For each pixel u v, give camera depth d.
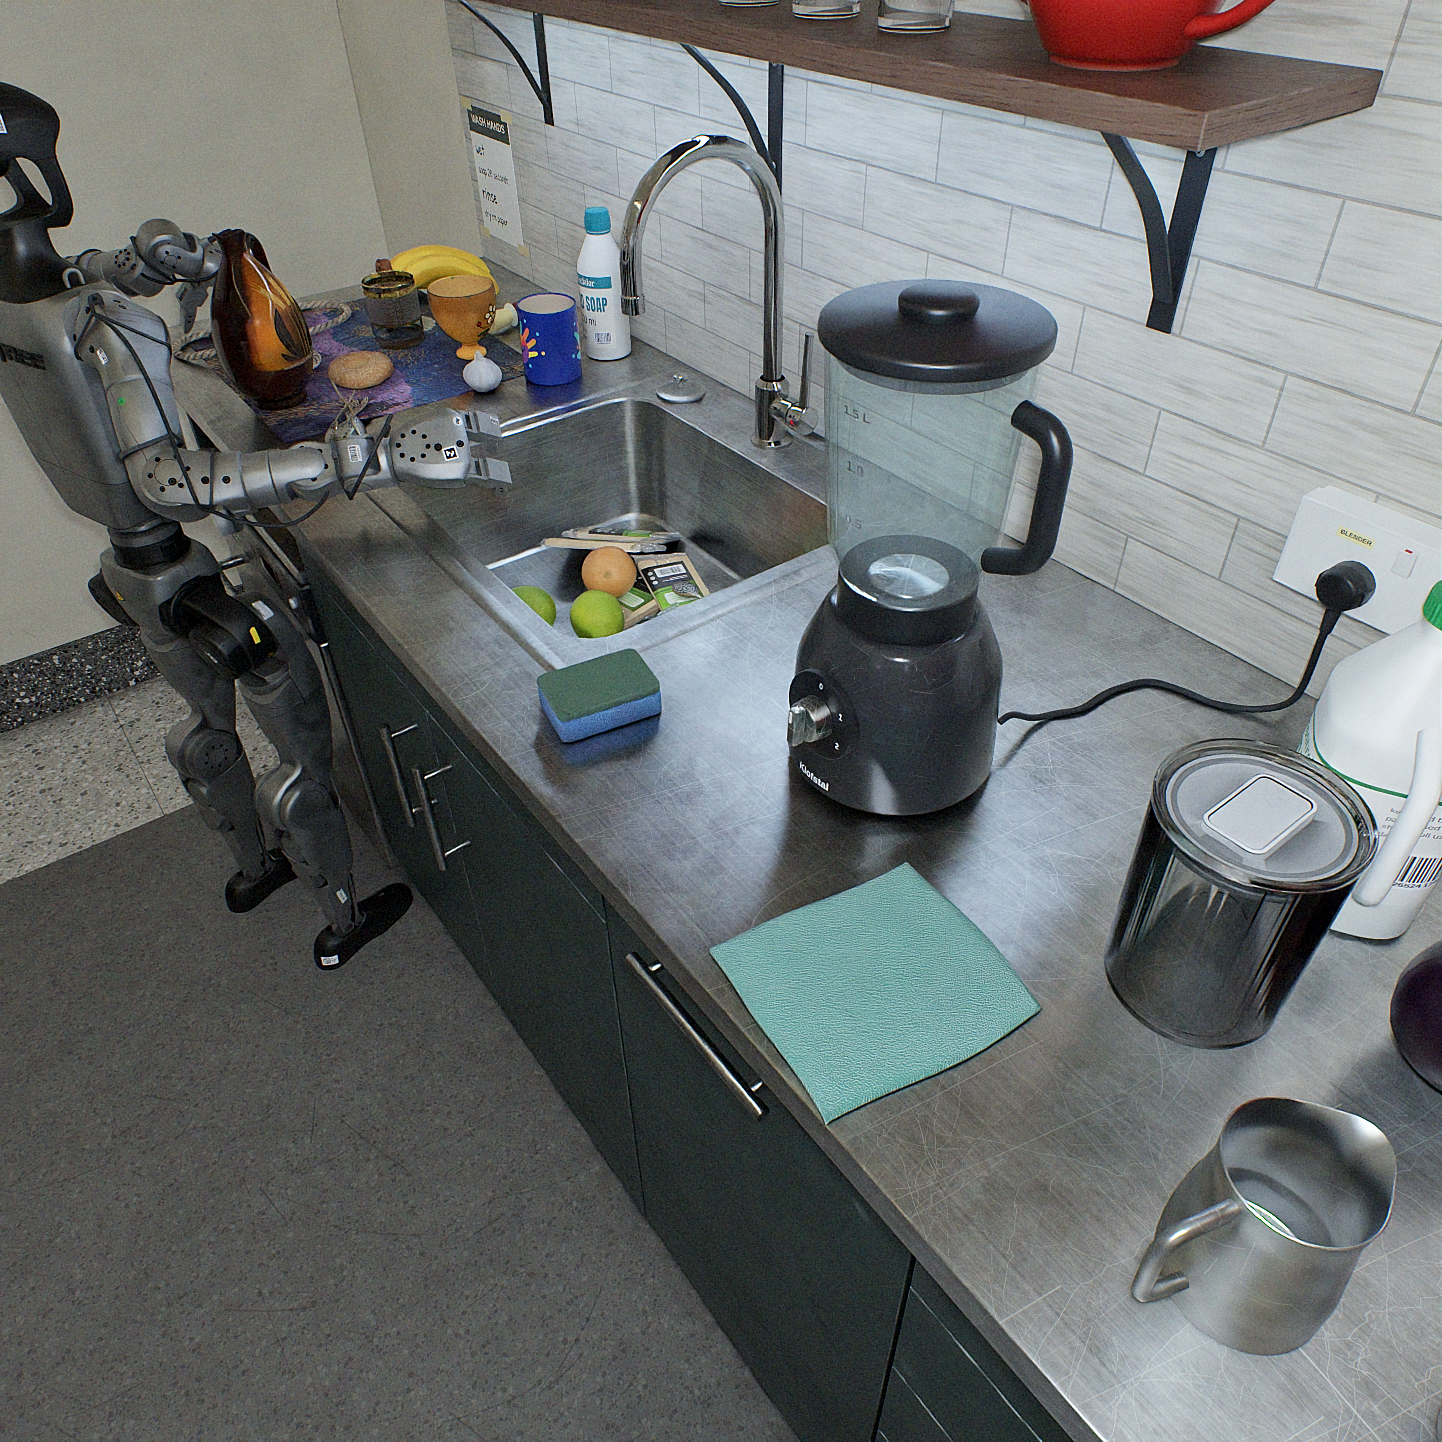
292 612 1.618
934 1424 0.818
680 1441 1.311
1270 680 0.973
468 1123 1.635
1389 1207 0.496
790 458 1.317
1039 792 0.868
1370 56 0.728
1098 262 0.954
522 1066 1.708
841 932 0.758
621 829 0.844
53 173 1.157
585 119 1.512
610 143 1.486
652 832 0.841
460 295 1.575
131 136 1.966
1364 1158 0.527
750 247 1.332
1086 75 0.724
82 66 1.873
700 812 0.857
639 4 1.031
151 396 1.150
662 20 0.992
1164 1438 0.524
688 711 0.953
